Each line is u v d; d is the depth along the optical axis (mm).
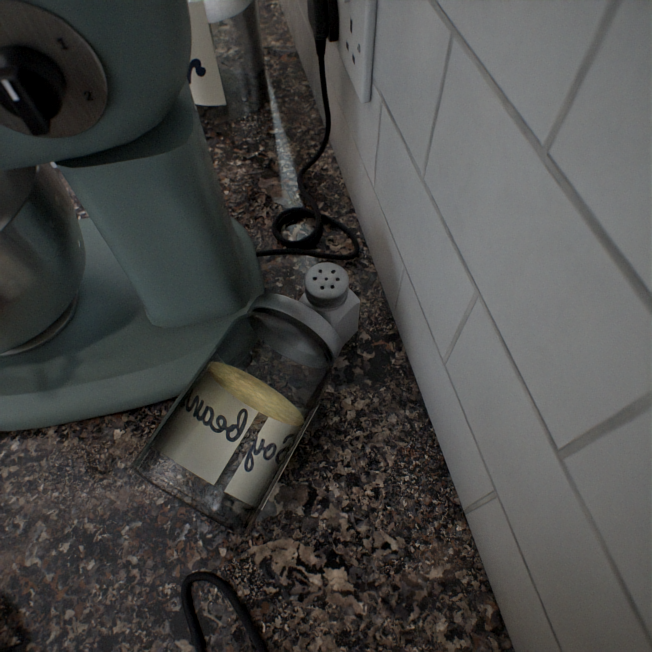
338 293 387
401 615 346
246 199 581
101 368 421
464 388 324
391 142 372
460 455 362
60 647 340
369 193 477
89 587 360
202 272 391
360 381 447
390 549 370
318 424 425
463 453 354
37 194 330
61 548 375
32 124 219
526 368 233
